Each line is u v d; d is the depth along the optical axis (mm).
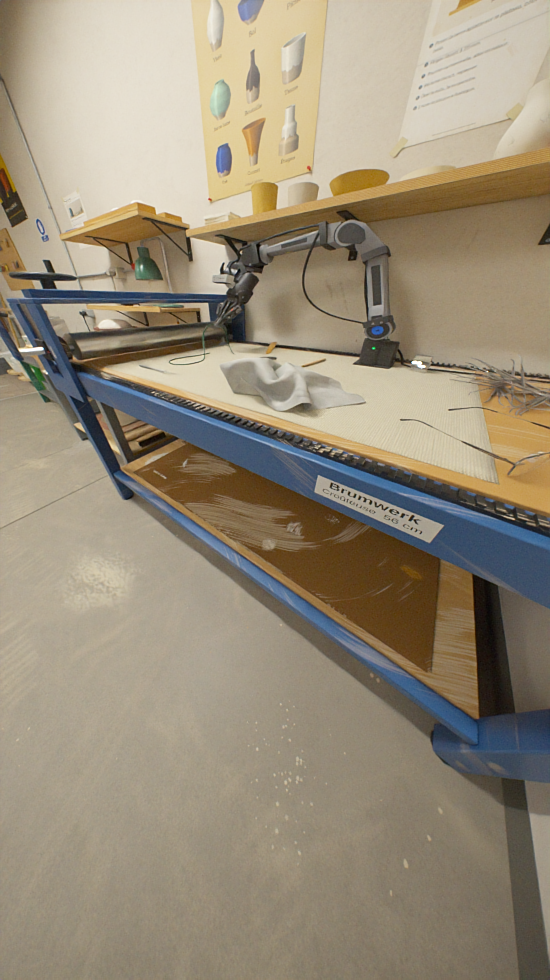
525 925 339
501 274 564
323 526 733
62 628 666
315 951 336
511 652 561
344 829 414
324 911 358
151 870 384
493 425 348
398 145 558
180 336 863
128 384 497
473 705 413
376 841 405
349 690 561
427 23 464
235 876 380
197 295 879
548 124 382
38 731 507
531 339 586
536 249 519
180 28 685
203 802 436
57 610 705
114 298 672
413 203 525
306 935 345
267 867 386
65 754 481
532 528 190
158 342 807
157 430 1304
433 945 339
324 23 535
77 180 1216
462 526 209
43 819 421
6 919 353
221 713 530
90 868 385
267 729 510
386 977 323
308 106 612
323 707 538
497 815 425
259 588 760
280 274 859
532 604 563
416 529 237
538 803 387
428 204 530
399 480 238
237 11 603
